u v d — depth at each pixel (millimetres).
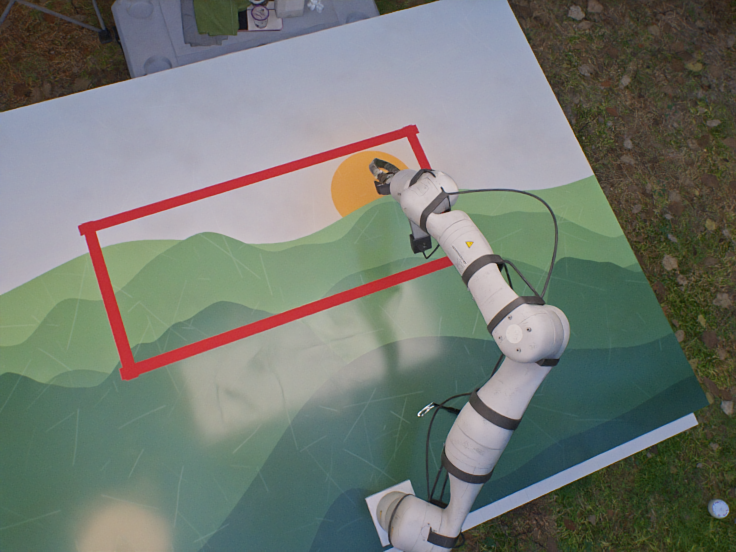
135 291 1467
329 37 1722
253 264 1519
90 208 1509
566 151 1713
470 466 1018
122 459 1363
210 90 1634
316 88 1674
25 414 1365
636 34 2905
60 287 1449
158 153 1569
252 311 1487
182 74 1637
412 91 1707
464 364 1514
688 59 2899
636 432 1518
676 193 2694
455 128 1691
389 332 1513
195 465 1378
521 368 1018
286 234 1550
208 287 1490
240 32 2121
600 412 1521
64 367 1401
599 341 1572
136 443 1376
